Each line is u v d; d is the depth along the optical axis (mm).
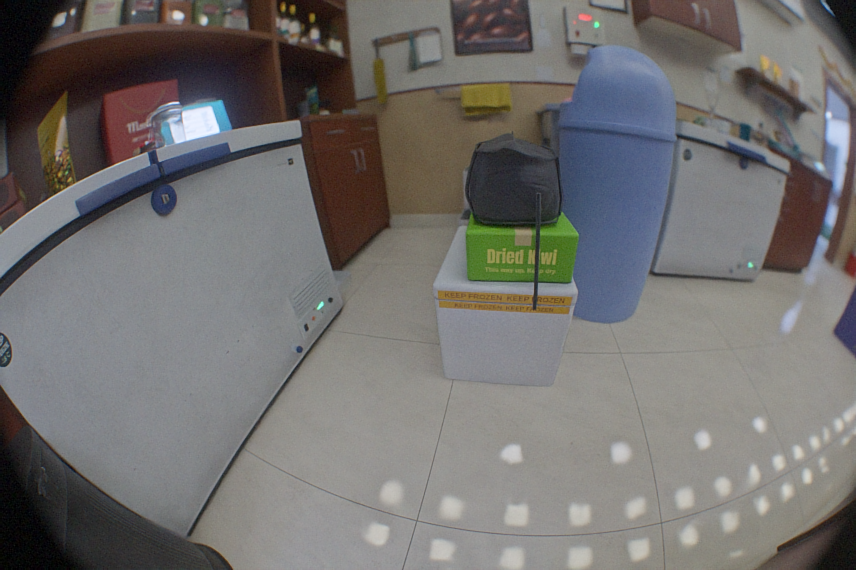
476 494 517
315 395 799
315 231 964
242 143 570
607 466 513
